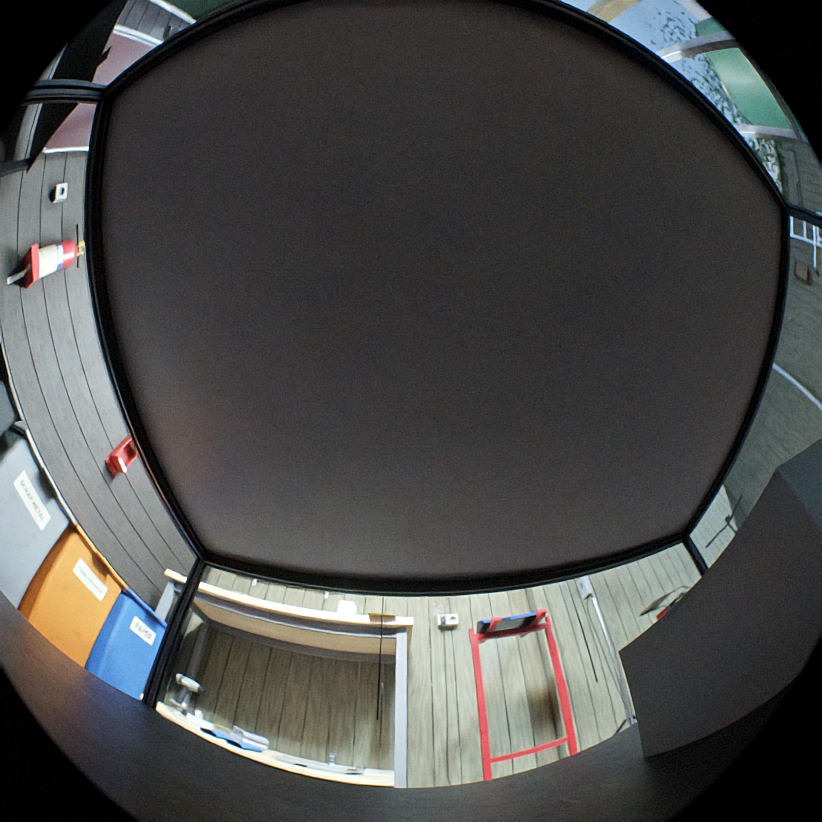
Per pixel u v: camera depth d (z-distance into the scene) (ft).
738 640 0.218
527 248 1.210
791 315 3.163
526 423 1.650
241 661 3.973
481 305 1.348
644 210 1.033
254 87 0.800
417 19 0.647
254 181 1.053
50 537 1.102
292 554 2.300
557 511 2.028
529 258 1.232
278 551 2.293
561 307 1.333
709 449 1.818
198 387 1.554
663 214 1.018
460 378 1.525
